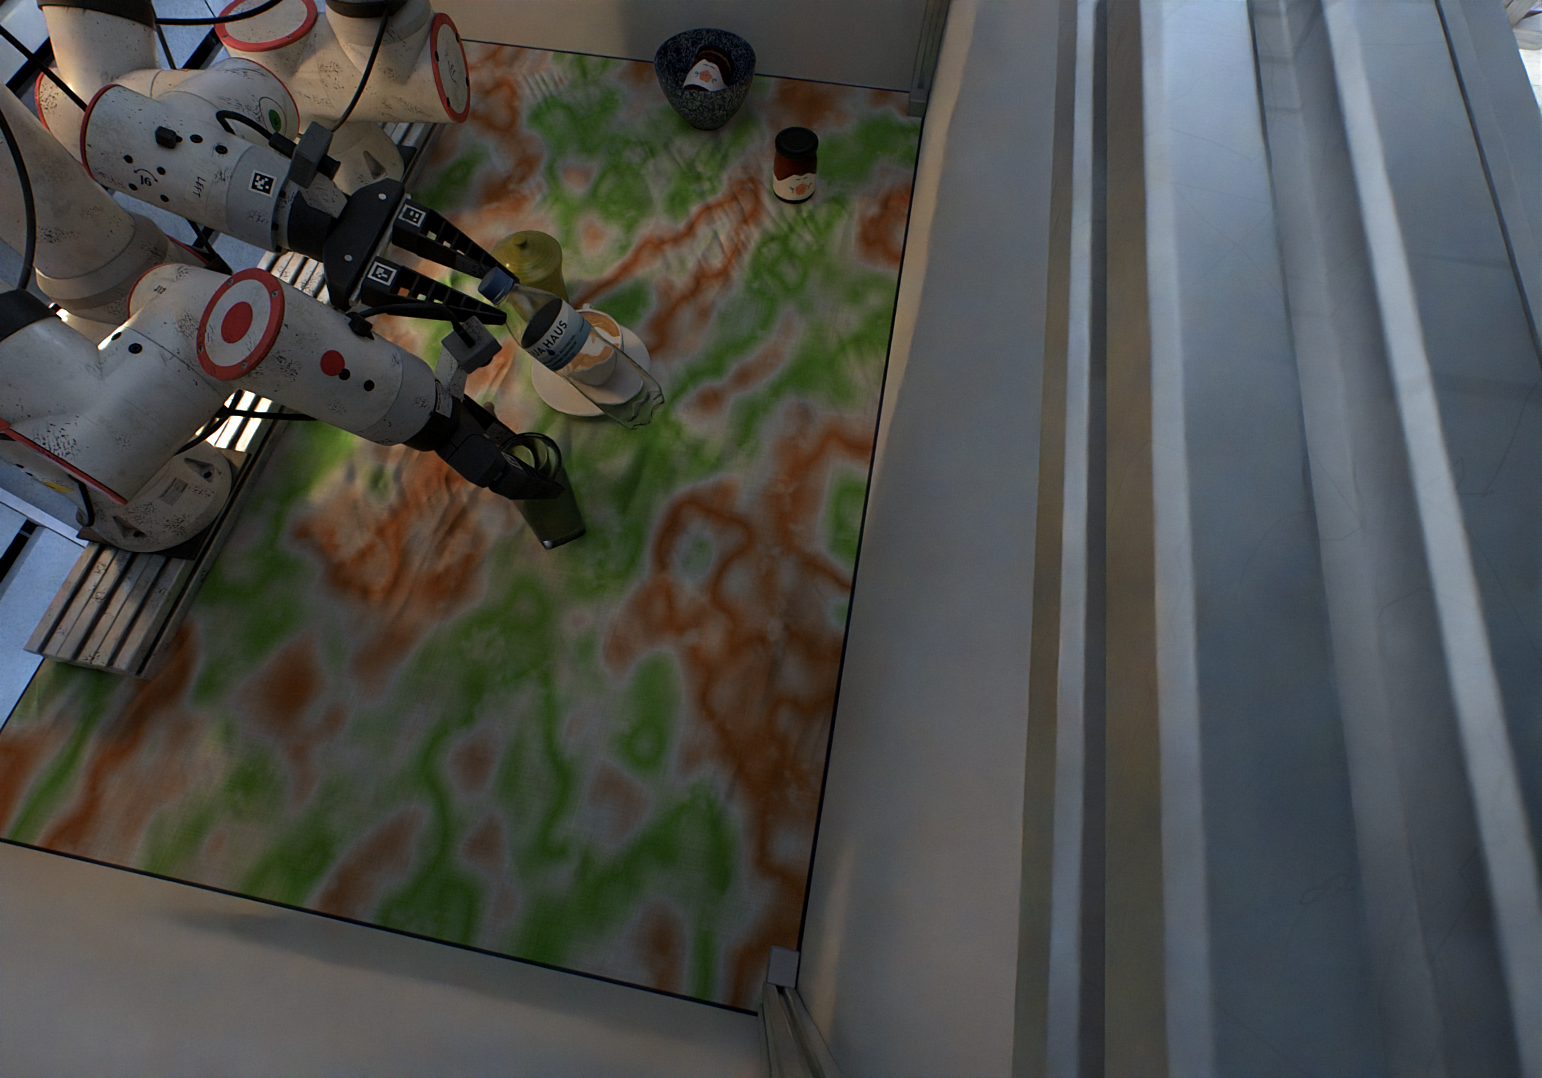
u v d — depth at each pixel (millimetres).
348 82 923
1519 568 52
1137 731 53
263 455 945
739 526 910
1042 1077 58
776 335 1030
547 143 1194
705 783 786
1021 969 66
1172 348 61
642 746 802
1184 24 77
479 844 763
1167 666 51
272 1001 382
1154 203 68
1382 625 57
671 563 890
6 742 812
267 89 706
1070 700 68
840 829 553
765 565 888
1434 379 59
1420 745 52
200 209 628
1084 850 62
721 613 864
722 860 754
